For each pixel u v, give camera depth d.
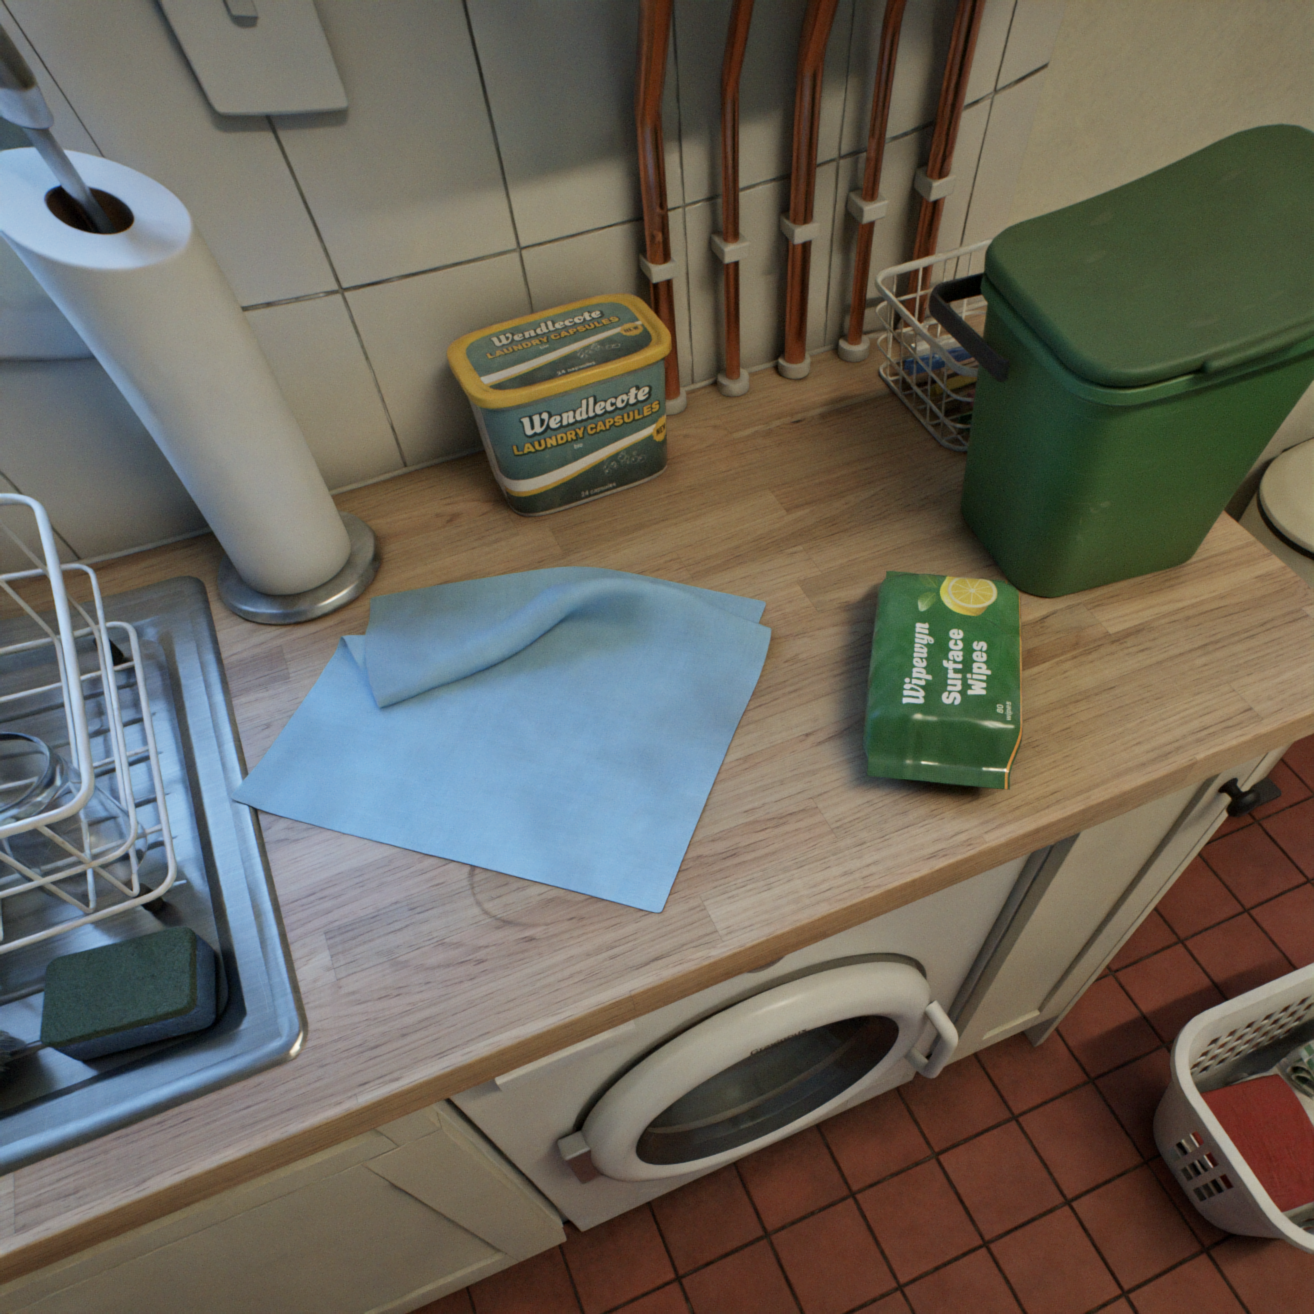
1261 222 0.613
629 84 0.698
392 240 0.704
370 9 0.633
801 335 0.871
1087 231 0.628
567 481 0.790
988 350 0.633
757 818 0.645
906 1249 1.362
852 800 0.650
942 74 0.789
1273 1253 1.343
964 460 0.833
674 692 0.703
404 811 0.654
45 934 0.589
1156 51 0.877
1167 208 0.632
